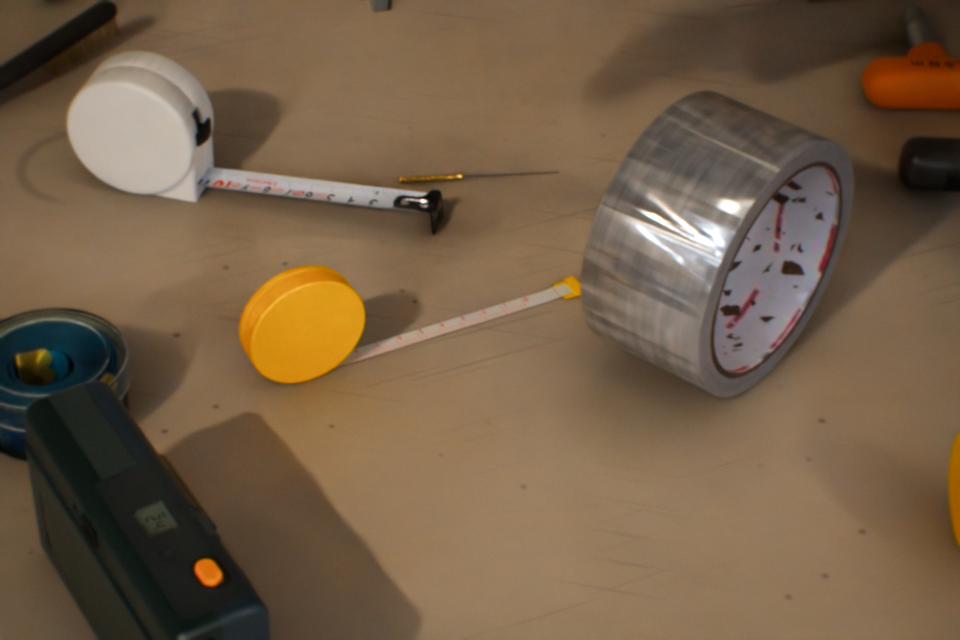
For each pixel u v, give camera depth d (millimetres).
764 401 812
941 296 870
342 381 816
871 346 842
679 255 751
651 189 759
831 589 730
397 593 724
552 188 928
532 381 819
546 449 787
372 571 733
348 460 779
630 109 982
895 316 858
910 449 791
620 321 781
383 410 803
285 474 772
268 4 1055
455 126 967
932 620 719
